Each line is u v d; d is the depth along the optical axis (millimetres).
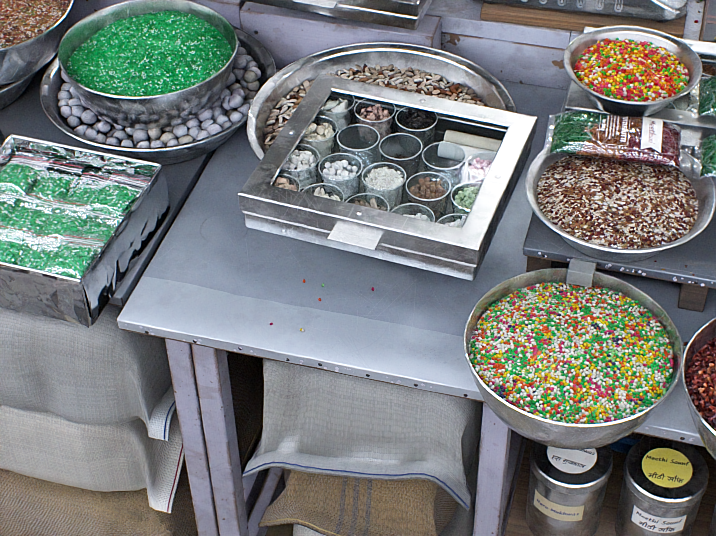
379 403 1690
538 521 1803
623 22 1901
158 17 1912
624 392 1436
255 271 1692
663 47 1768
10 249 1644
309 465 1740
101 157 1751
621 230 1556
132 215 1666
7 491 2065
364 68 1907
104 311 1748
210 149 1858
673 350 1479
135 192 1708
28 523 2098
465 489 1700
